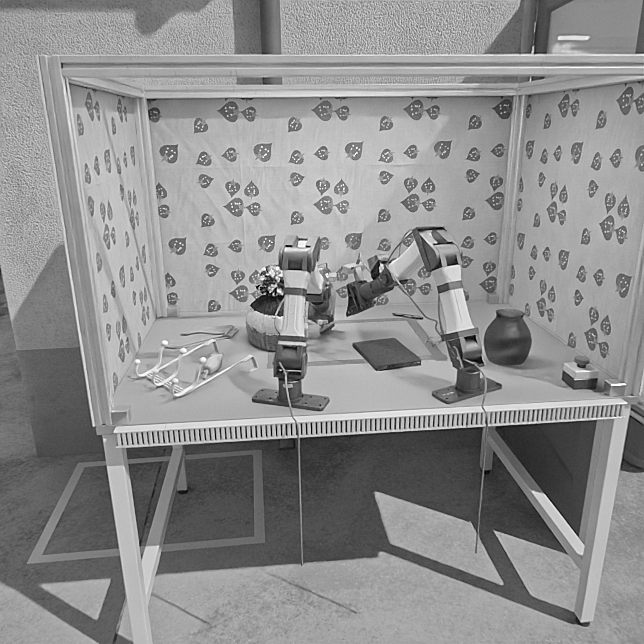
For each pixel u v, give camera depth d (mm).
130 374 1734
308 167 2174
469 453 2794
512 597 1937
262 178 2171
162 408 1520
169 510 2079
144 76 1202
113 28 2273
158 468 2701
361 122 2142
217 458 2777
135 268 1936
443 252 1560
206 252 2238
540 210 2071
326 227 2252
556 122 1932
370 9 2361
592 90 1714
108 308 1593
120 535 1550
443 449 2831
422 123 2164
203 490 2532
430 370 1737
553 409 1511
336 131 2143
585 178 1772
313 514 2366
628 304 1585
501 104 2171
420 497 2466
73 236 1286
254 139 2124
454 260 1581
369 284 1896
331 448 2852
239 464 2725
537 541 2197
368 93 2075
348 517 2345
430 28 2411
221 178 2156
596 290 1738
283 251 1531
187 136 2099
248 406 1526
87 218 1310
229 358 1847
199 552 2161
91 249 1330
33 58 2273
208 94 2025
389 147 2180
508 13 2428
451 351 1562
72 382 2708
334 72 1230
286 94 2050
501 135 2207
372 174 2206
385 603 1919
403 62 1238
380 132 2160
